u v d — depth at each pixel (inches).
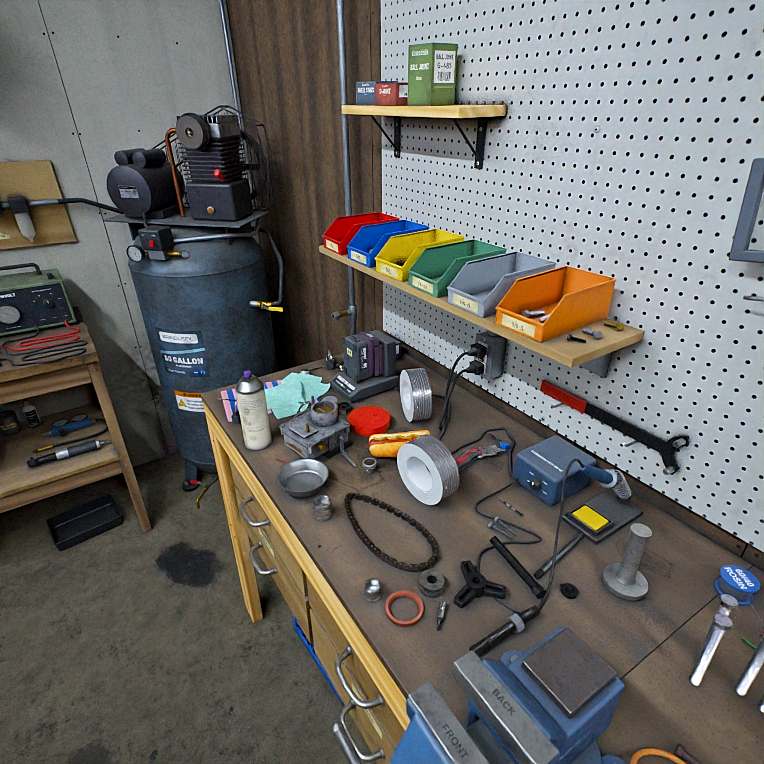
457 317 54.12
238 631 73.31
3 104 73.09
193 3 79.95
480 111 40.24
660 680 29.36
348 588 34.77
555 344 33.76
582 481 42.18
